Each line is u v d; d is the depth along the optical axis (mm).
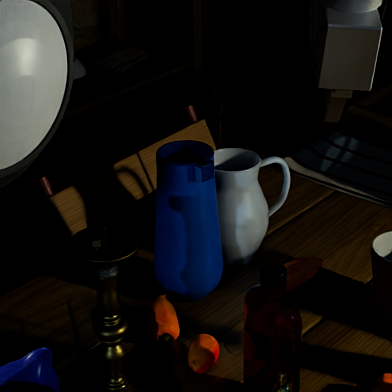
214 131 3905
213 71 4113
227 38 4106
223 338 1330
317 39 819
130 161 1707
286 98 4225
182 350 1307
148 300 1422
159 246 1370
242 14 4152
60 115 381
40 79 351
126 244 1064
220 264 1393
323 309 1389
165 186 1319
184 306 1406
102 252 1062
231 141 3812
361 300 1407
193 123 1840
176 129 3935
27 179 3541
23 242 3112
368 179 1760
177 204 1320
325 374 1250
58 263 2987
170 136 1788
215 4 3970
